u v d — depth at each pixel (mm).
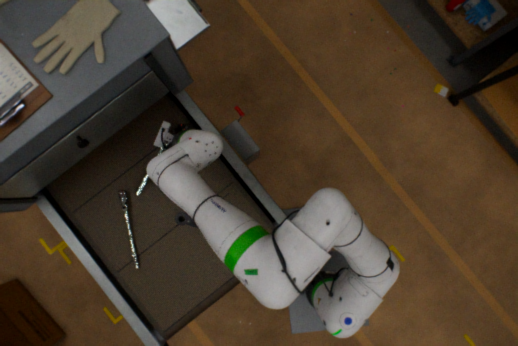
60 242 1980
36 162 885
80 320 1955
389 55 2042
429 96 2028
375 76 2034
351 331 843
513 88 1827
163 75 935
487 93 1826
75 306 1960
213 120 2020
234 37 2048
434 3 1854
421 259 1974
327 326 857
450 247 1978
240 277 619
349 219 603
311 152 2009
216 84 2032
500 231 1983
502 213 1989
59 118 778
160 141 988
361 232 655
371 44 2045
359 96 2028
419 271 1971
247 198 1137
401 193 1995
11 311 1763
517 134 1813
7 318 1707
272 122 2019
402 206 1991
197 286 1121
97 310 1959
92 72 781
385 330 1952
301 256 575
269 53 2042
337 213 589
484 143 2012
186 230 1131
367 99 2027
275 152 2009
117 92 869
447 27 2052
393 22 2052
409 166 2004
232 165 1131
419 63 2039
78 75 781
